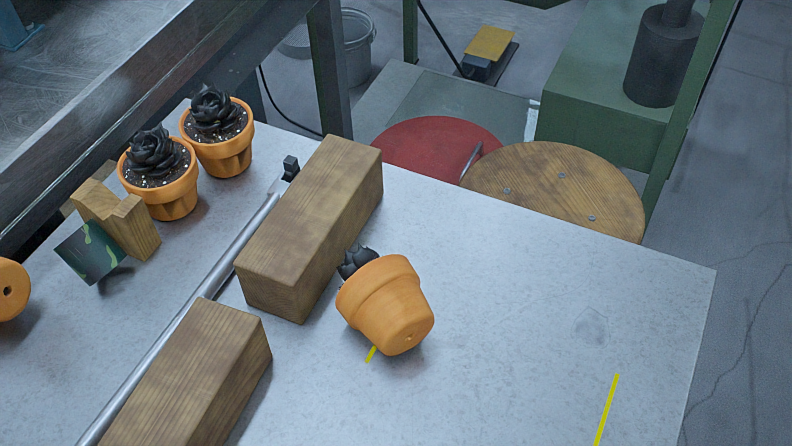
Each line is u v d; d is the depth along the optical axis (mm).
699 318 689
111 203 728
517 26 2414
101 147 864
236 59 1229
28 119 882
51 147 792
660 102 1458
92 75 934
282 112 2168
